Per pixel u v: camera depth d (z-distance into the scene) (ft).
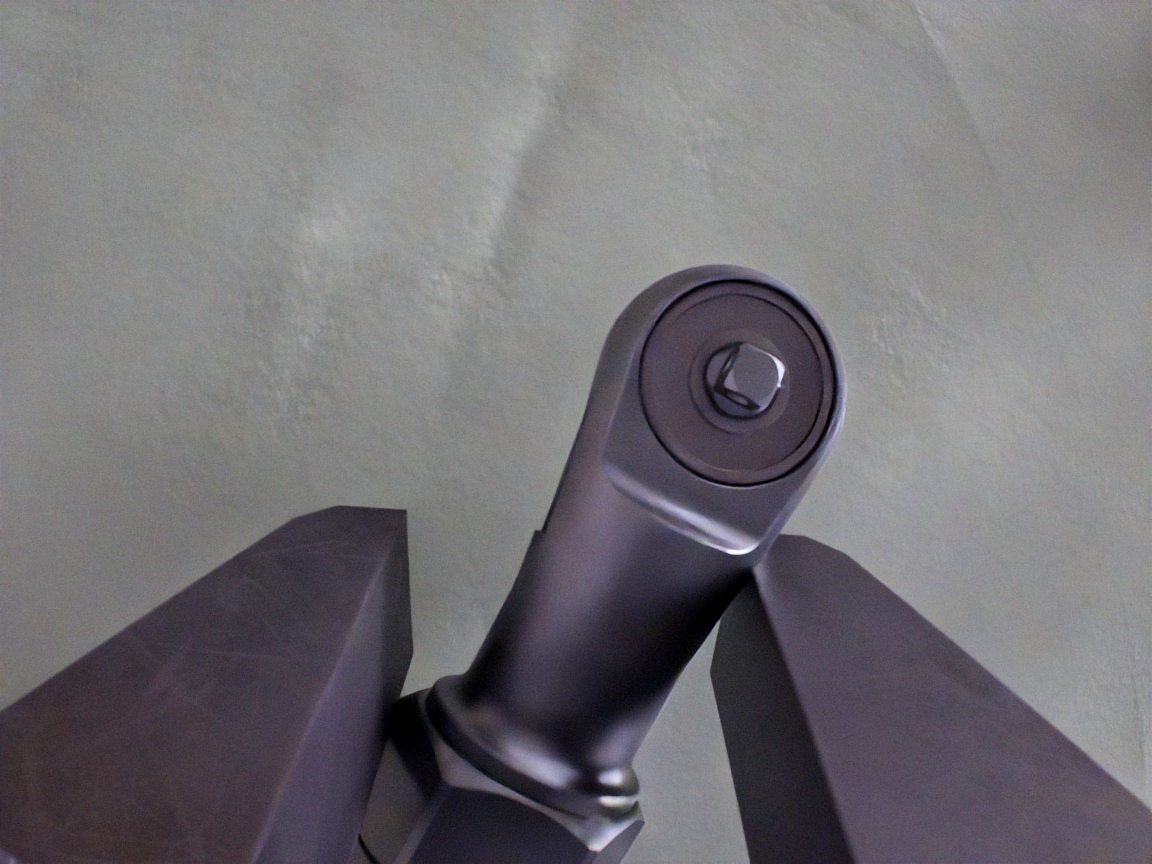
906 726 0.211
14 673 0.353
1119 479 0.431
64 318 0.364
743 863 0.395
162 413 0.370
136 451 0.368
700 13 0.409
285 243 0.380
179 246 0.373
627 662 0.283
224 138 0.377
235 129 0.378
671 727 0.393
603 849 0.267
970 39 0.430
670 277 0.316
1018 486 0.421
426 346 0.386
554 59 0.398
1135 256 0.440
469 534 0.386
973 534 0.416
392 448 0.383
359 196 0.385
